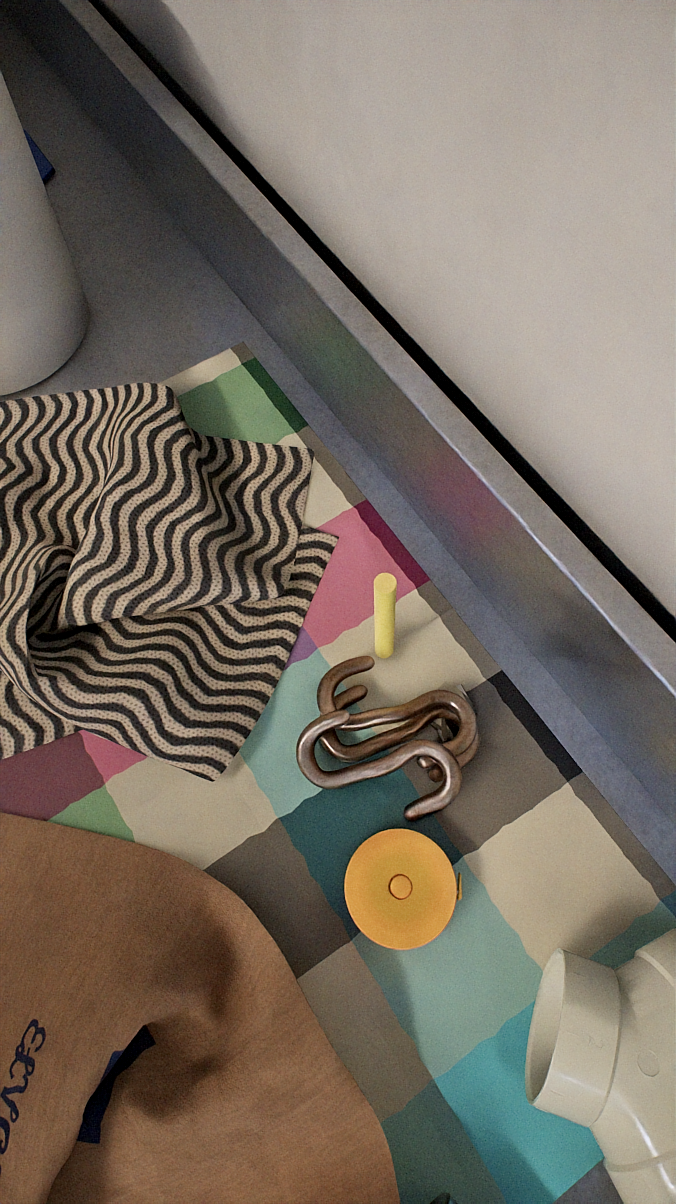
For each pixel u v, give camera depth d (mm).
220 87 436
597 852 362
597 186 237
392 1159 316
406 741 388
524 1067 328
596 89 220
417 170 314
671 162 211
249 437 471
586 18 211
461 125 277
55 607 407
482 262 308
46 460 467
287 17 339
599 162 232
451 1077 327
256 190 431
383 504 447
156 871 363
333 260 427
